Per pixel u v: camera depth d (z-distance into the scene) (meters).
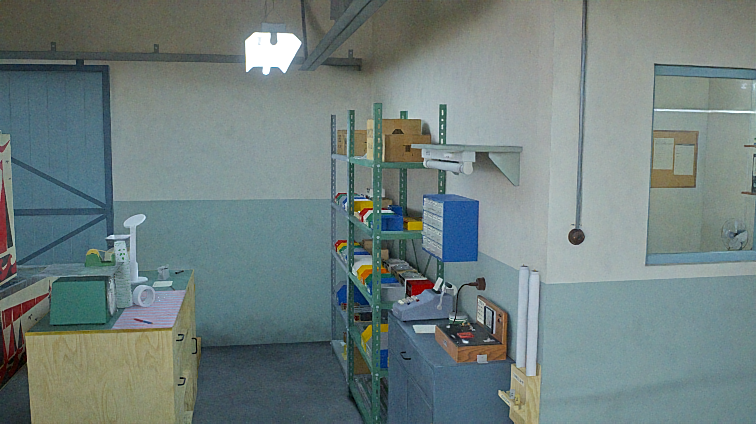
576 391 2.507
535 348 2.477
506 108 2.783
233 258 5.670
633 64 2.411
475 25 3.138
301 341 5.862
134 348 3.052
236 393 4.661
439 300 3.302
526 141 2.589
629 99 2.422
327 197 5.772
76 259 5.358
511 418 2.621
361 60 5.619
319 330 5.883
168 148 5.473
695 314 2.574
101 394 3.045
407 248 4.532
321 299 5.856
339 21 2.999
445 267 3.670
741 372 2.647
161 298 3.617
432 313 3.300
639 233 2.488
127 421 3.081
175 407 3.154
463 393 2.667
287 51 3.746
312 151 5.705
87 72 5.224
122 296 3.406
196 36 5.421
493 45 2.915
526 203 2.598
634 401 2.562
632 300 2.512
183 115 5.468
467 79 3.265
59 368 2.996
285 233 5.734
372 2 2.570
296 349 5.658
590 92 2.389
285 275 5.772
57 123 5.221
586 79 2.381
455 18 3.434
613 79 2.402
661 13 2.412
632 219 2.476
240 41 5.493
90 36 5.262
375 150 3.550
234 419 4.225
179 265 5.589
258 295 5.745
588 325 2.486
